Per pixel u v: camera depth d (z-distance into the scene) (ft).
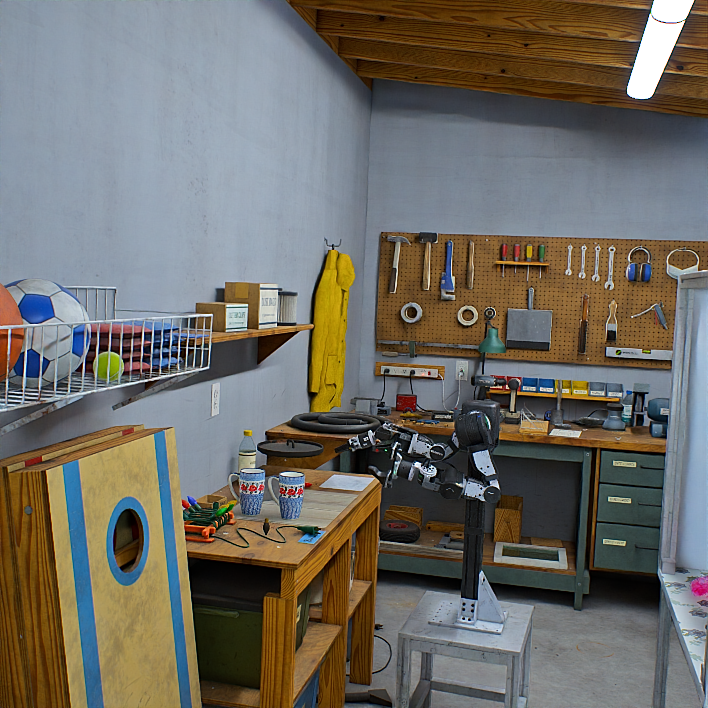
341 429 12.096
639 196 16.197
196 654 7.946
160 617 7.332
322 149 14.070
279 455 11.014
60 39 6.794
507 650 9.358
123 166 7.866
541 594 15.693
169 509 7.640
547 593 15.759
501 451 15.104
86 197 7.295
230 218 10.425
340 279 14.199
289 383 13.100
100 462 6.593
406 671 9.702
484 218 16.871
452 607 10.447
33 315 5.522
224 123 10.072
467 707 11.321
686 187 16.001
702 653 6.402
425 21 12.947
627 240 16.214
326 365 14.153
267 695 8.100
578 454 14.810
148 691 7.041
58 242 6.934
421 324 17.199
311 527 8.808
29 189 6.521
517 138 16.633
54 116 6.777
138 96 8.057
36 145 6.573
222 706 8.620
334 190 14.935
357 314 17.159
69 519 6.138
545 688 11.963
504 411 16.604
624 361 16.366
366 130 16.966
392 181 17.234
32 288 5.631
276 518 9.381
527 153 16.608
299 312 13.380
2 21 6.100
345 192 15.672
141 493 7.174
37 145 6.585
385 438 10.759
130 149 7.971
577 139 16.384
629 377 16.445
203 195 9.618
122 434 7.532
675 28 9.803
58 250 6.941
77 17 7.005
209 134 9.677
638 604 15.397
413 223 17.192
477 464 9.418
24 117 6.409
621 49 12.347
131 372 6.725
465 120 16.834
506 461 17.075
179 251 9.108
